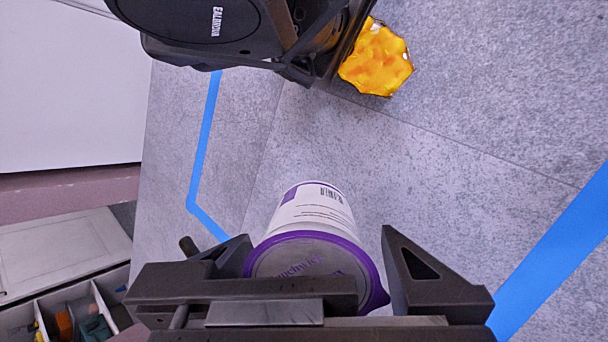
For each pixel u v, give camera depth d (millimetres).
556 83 199
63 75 740
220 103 451
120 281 2654
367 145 297
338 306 87
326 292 84
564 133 200
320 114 331
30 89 702
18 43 648
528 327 226
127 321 2643
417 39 254
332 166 328
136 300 92
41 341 1912
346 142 313
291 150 366
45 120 755
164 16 90
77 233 2545
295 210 136
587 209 197
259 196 417
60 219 2635
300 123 351
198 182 521
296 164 363
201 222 531
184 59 176
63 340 2172
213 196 495
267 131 390
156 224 663
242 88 413
